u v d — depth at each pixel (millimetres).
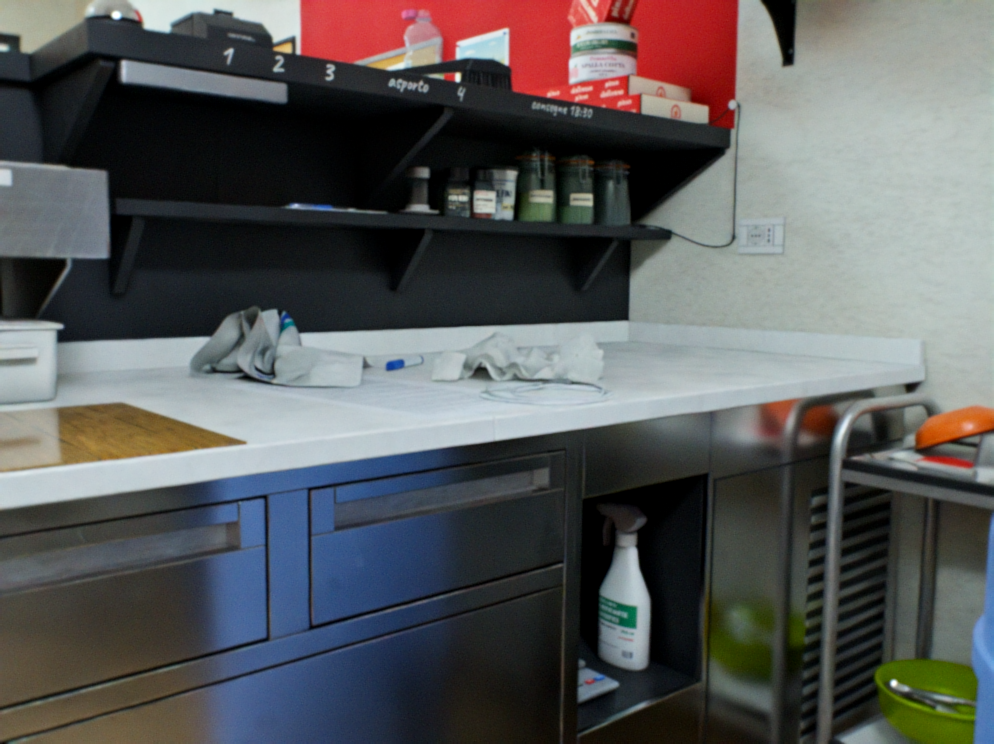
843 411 1737
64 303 1559
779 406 1600
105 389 1362
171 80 1349
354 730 1079
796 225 2076
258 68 1428
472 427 1127
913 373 1834
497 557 1197
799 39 2044
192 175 1680
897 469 1549
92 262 1582
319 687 1044
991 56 1748
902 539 1933
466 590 1169
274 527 990
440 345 2042
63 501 851
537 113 1798
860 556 1815
